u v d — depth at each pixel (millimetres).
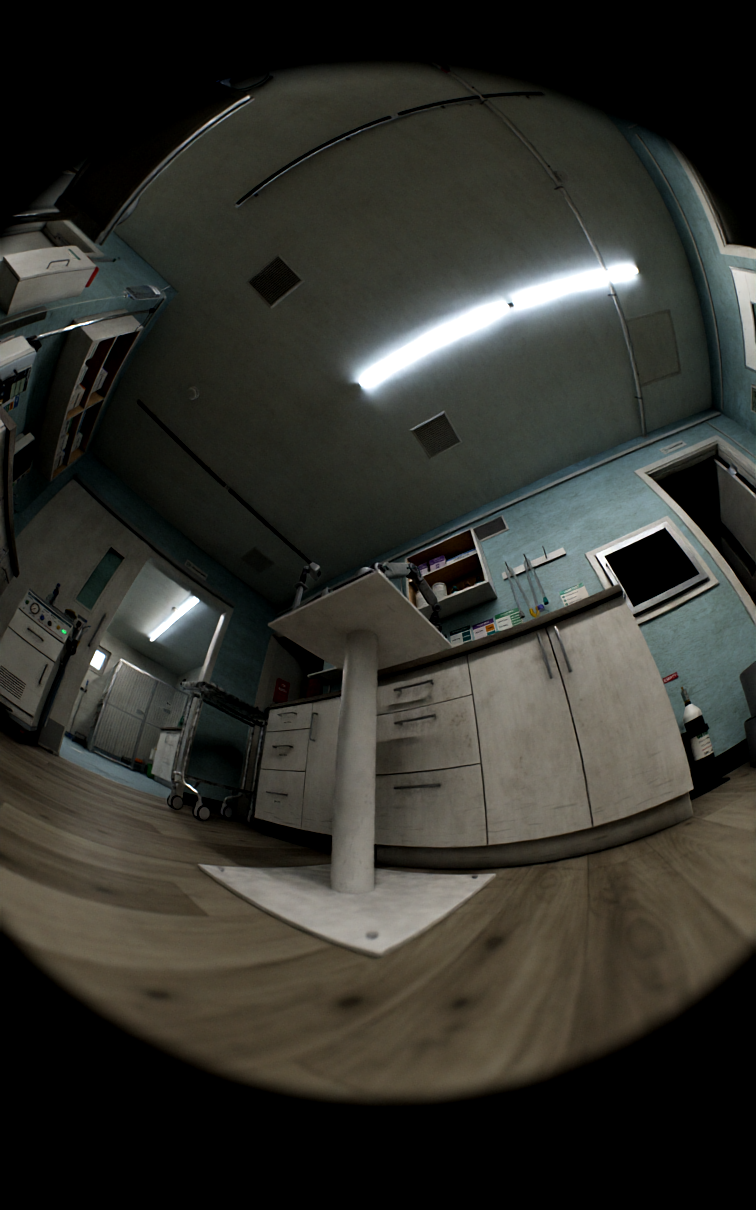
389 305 1378
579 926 180
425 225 923
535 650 1045
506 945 193
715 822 256
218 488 2386
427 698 1197
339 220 887
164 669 5527
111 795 828
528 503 2257
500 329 1451
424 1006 83
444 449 2178
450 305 1360
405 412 1965
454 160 475
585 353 1462
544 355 1543
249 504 2540
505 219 811
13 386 224
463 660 1208
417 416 1987
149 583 3366
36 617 909
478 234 938
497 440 2098
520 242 930
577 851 566
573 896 295
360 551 2997
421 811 901
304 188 653
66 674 1261
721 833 193
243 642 3021
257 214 756
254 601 3382
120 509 2113
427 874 659
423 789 956
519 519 2220
